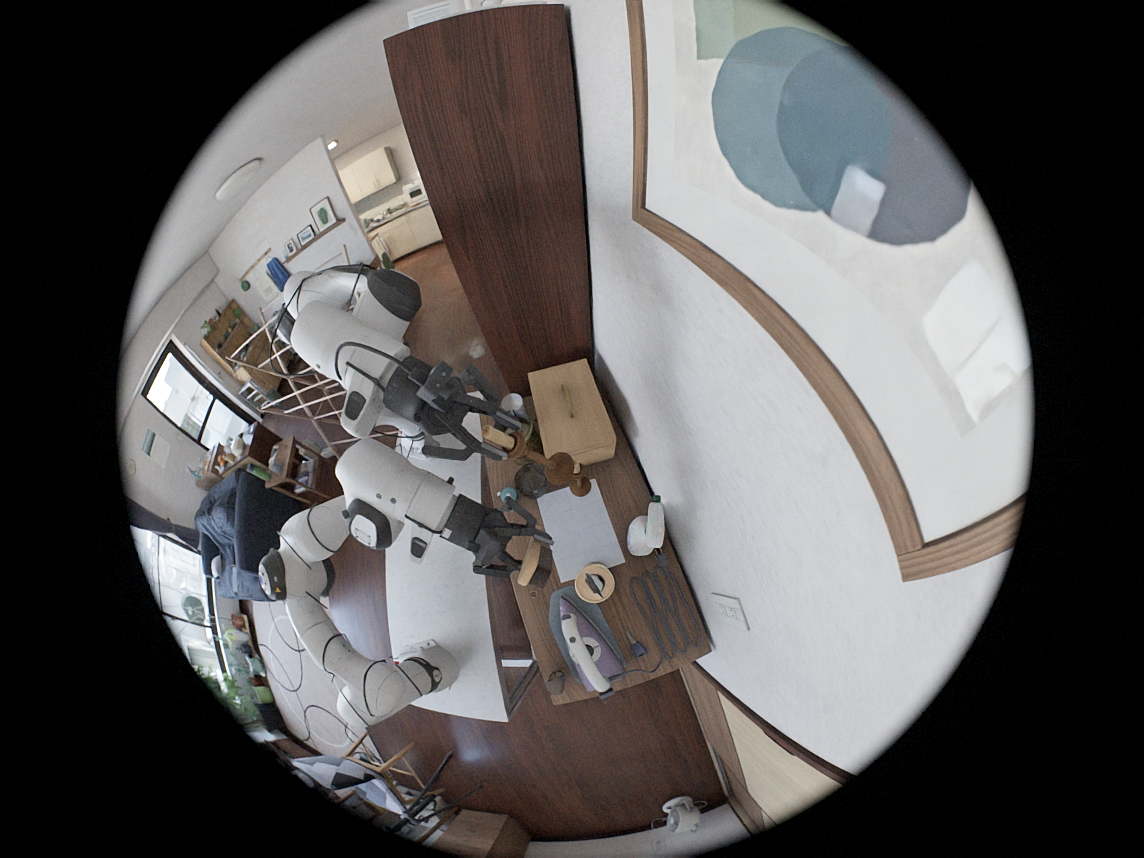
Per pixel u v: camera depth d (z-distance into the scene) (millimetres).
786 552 213
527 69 183
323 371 231
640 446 683
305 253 1795
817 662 132
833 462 147
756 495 261
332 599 1093
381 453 303
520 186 383
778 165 89
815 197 80
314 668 714
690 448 408
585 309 694
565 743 683
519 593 561
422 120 211
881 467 88
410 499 297
